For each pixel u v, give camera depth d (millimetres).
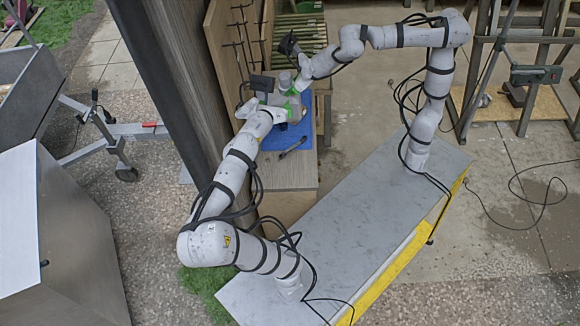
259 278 1384
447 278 2189
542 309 2003
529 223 2343
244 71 1479
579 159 2598
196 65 1007
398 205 1519
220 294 1358
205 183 1176
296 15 2756
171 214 2638
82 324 1738
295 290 1254
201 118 1064
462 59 3387
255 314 1304
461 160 1624
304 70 1165
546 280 2103
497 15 2202
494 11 2189
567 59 3298
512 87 2932
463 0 4011
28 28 4493
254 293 1351
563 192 2452
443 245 2320
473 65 2452
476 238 2324
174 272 2370
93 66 3829
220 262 720
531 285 2098
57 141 3194
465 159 1625
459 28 1017
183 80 949
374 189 1575
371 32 1063
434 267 2240
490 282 2143
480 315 2034
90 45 4091
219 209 843
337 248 1430
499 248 2265
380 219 1488
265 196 1691
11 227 1520
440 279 2191
